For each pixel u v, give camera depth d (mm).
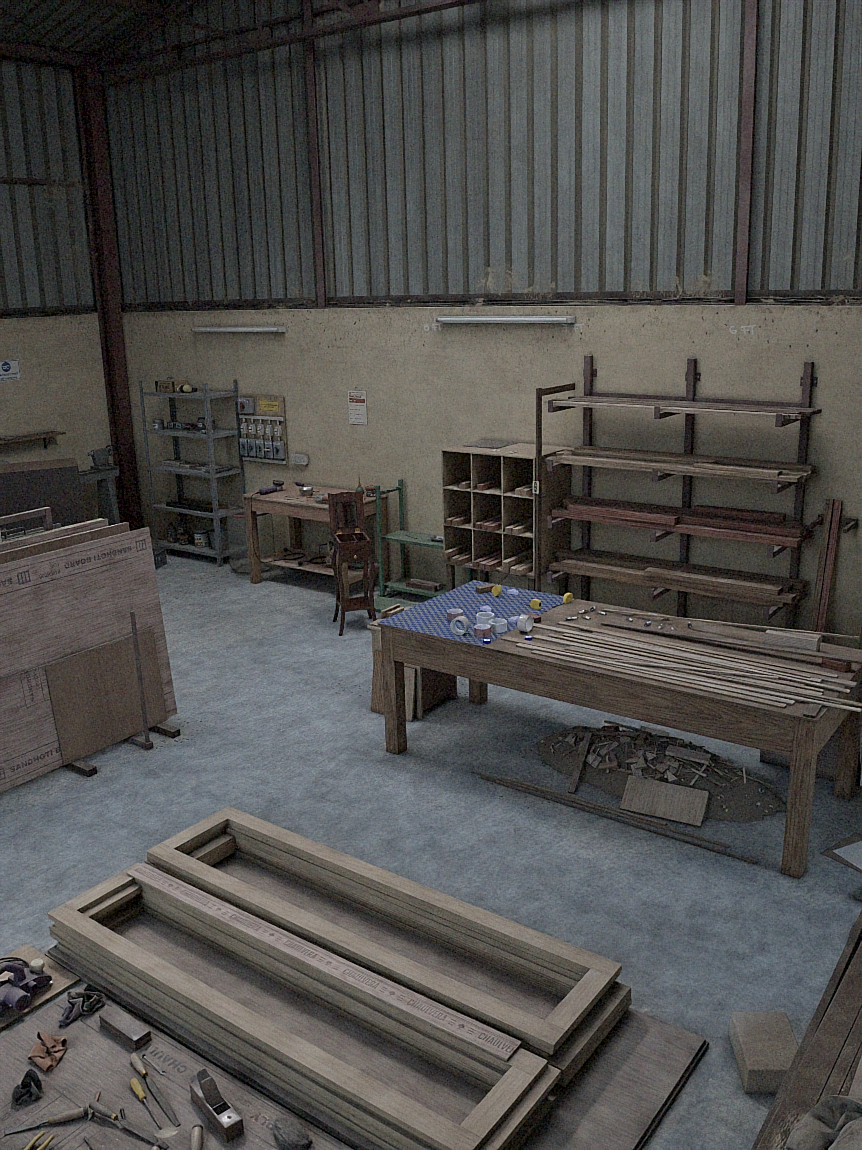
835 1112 2083
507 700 6550
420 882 4569
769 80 6308
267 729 6212
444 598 6060
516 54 7295
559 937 4149
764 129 6400
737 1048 3416
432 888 4520
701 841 4830
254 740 6064
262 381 9515
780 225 6491
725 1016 3655
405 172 8153
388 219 8332
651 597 6936
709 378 6929
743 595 6735
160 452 10674
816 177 6285
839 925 4151
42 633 5543
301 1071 3257
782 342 6572
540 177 7425
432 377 8330
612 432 7473
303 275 9030
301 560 9209
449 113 7749
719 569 7095
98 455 10263
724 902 4344
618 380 7342
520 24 7219
